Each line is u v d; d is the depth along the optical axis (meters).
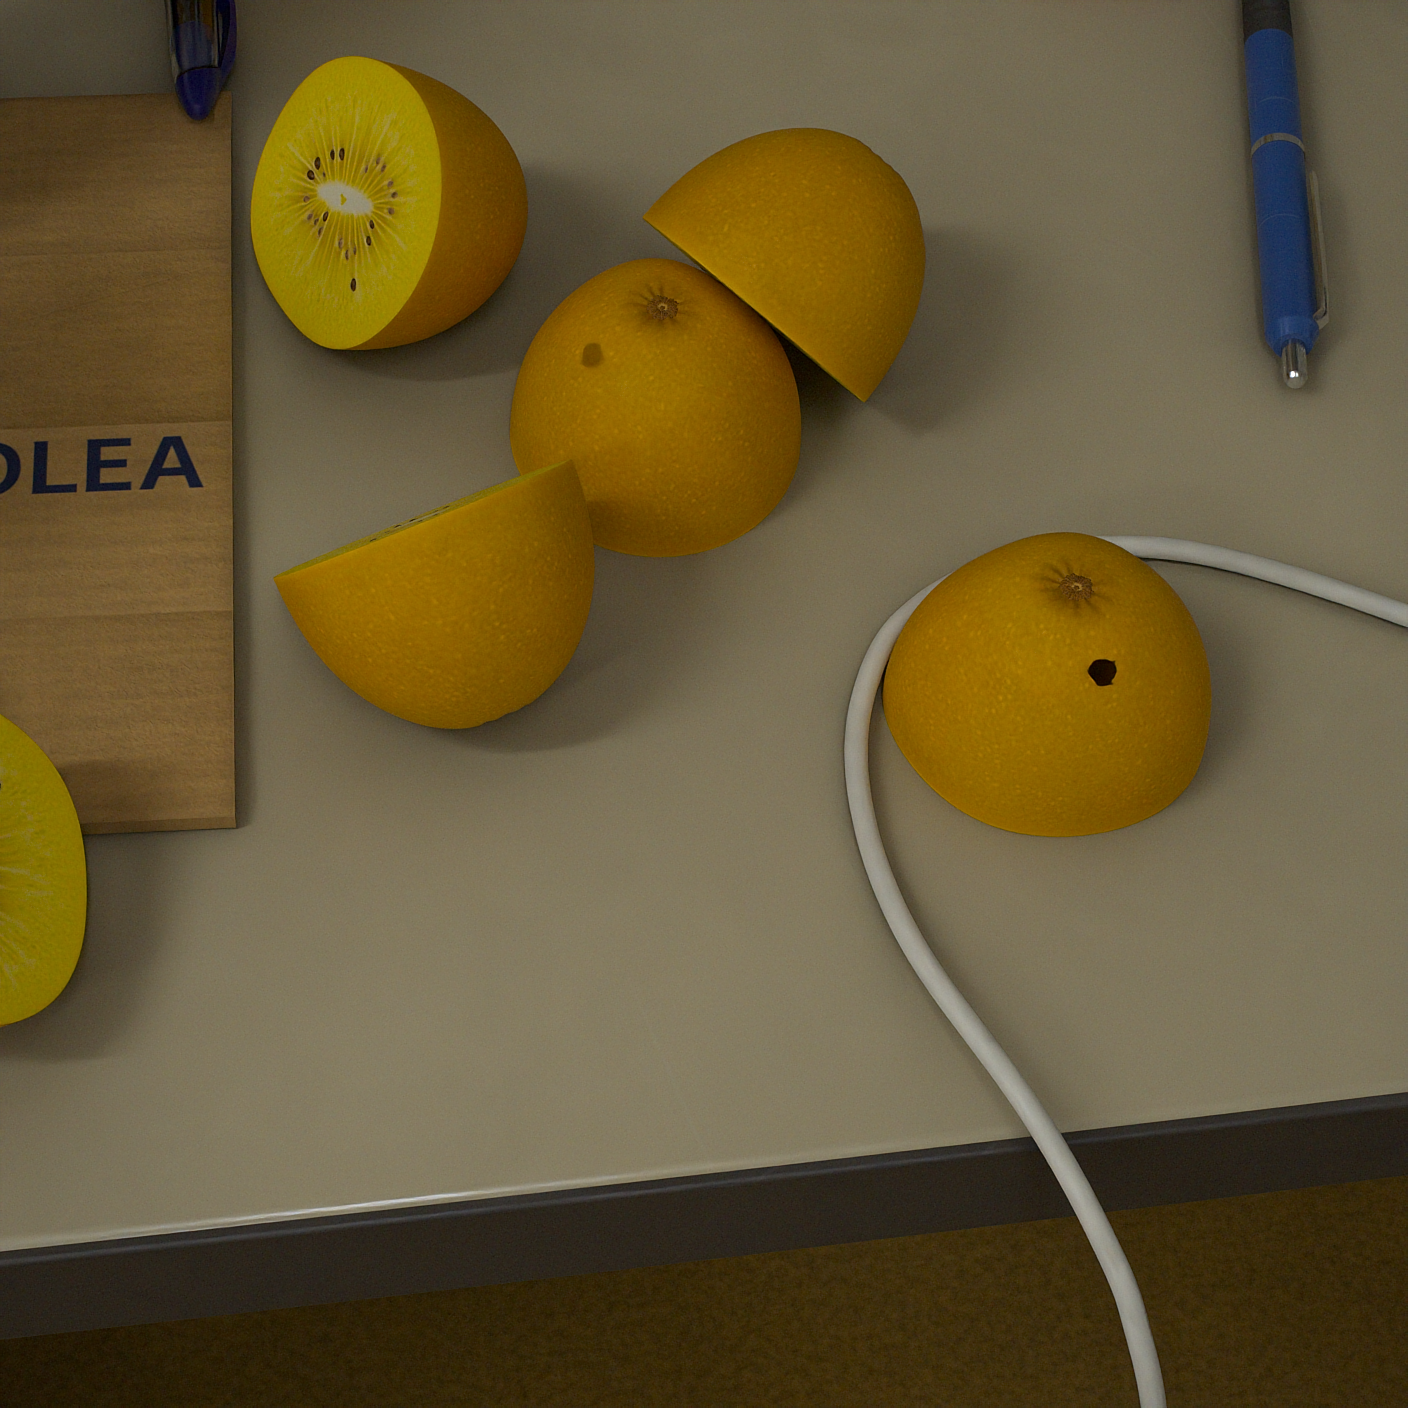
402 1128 0.477
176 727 0.513
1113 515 0.556
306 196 0.558
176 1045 0.483
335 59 0.551
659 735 0.522
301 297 0.559
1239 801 0.521
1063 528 0.553
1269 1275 1.302
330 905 0.499
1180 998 0.498
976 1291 1.290
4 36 0.611
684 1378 1.260
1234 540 0.554
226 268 0.573
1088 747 0.501
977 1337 1.278
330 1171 0.472
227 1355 1.254
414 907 0.500
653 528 0.539
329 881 0.502
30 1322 0.477
